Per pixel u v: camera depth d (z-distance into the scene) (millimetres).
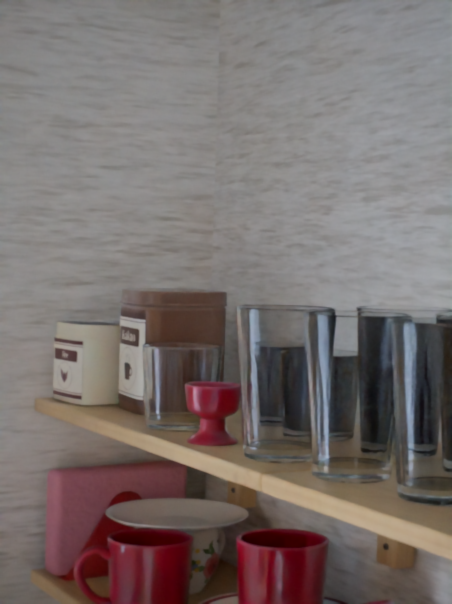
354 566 1240
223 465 1012
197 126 1481
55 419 1426
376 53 1207
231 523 1295
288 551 1112
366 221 1222
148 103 1451
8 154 1380
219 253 1487
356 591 1237
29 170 1392
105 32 1421
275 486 940
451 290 1107
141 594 1202
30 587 1427
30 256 1399
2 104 1373
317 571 1127
